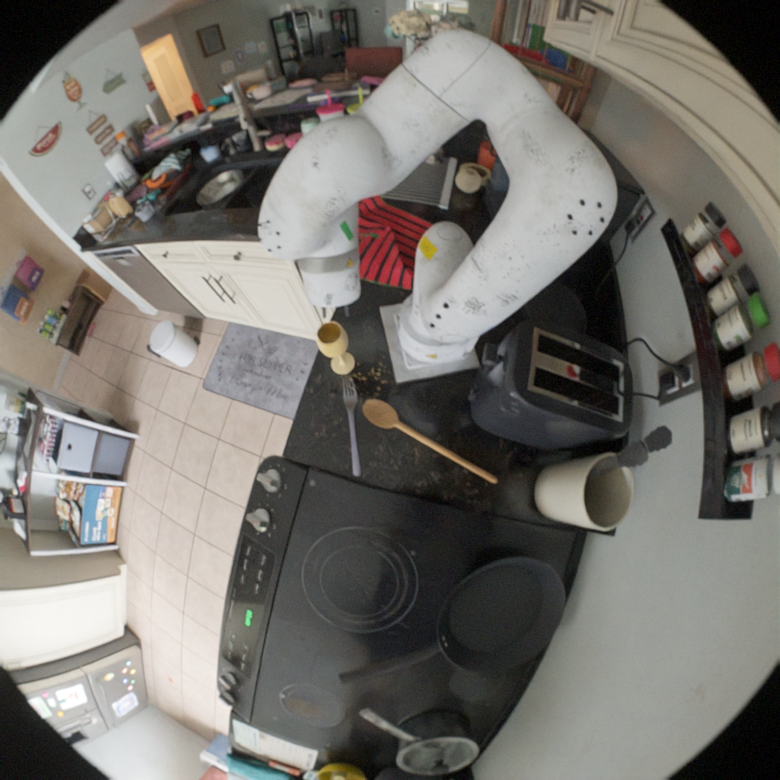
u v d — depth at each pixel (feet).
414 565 1.567
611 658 0.764
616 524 1.095
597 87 1.490
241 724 1.090
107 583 3.081
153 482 4.603
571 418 1.191
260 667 1.323
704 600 0.441
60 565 2.223
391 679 1.317
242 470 4.688
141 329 5.690
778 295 0.307
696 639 0.353
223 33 3.876
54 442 2.965
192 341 5.232
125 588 3.805
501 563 1.482
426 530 1.630
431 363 1.867
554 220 0.477
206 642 3.632
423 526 1.638
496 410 1.442
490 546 1.583
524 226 0.526
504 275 0.669
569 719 0.671
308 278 1.095
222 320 5.581
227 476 4.657
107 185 2.848
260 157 3.038
